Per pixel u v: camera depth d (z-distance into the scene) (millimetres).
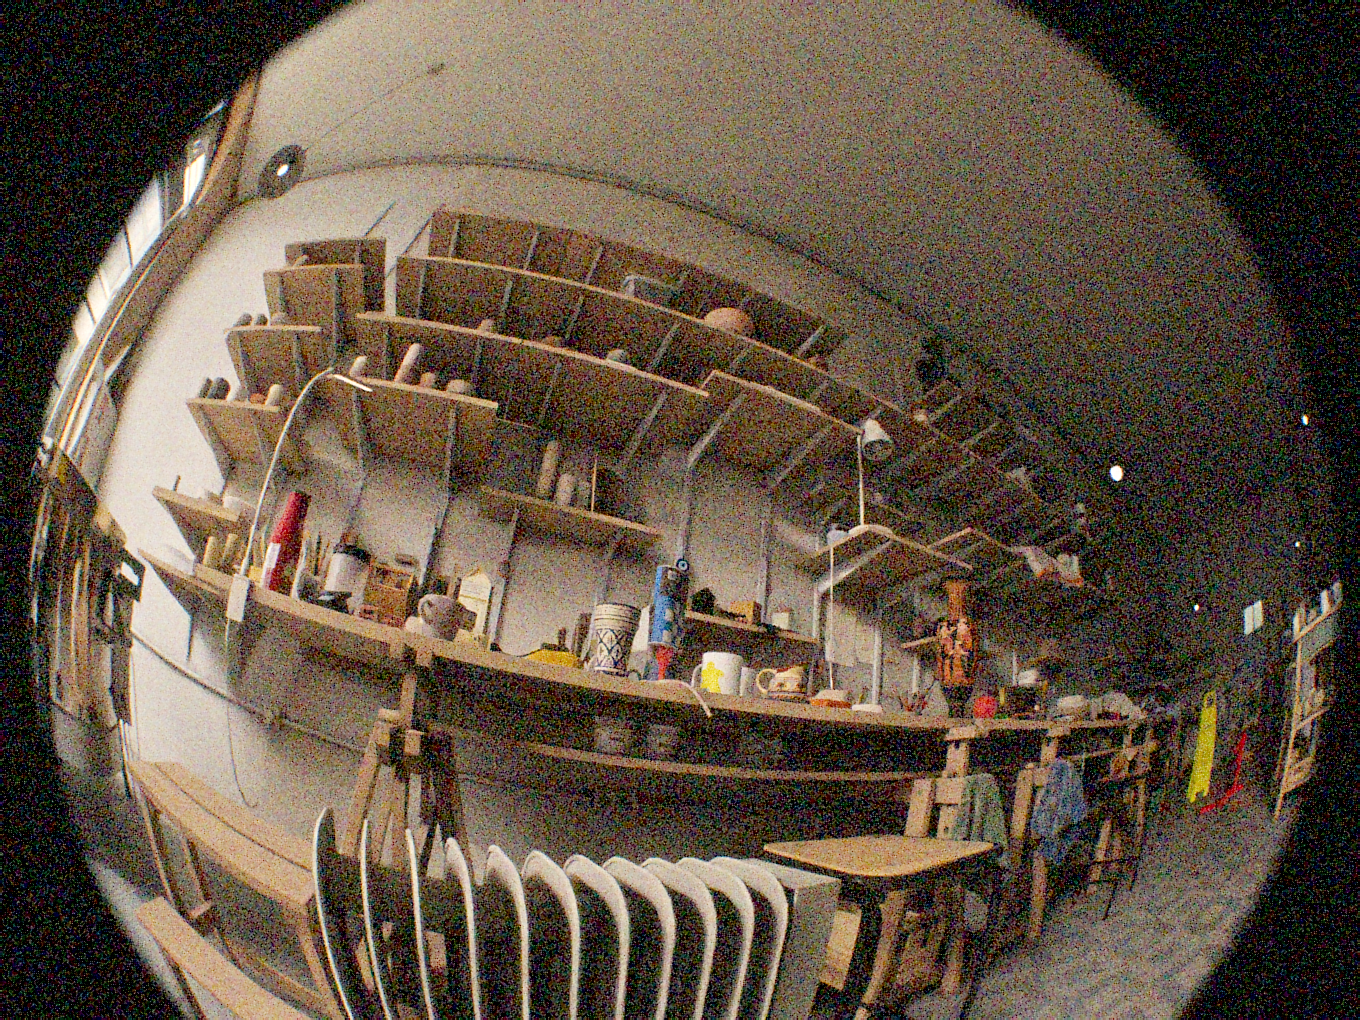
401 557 1482
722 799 1716
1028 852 1595
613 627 886
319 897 213
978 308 2734
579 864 422
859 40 920
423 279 1347
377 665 1317
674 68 1420
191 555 1121
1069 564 2360
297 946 609
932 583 2014
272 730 1179
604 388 1527
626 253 1623
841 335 1901
